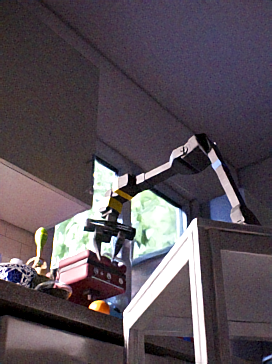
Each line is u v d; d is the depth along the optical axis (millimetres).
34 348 1010
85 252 1543
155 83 3064
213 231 799
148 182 1419
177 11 2619
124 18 2642
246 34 2770
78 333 1213
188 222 3099
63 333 1086
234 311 1170
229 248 794
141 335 1125
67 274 1553
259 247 816
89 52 2741
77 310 1143
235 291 1056
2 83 1631
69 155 1784
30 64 1783
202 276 749
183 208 3146
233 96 3195
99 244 1378
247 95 3193
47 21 2517
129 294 2349
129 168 2725
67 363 1066
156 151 2969
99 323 1187
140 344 1114
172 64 2936
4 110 1596
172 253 889
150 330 1142
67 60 1980
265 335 1234
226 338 710
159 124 3119
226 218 3019
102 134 2593
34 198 1716
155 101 3183
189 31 2735
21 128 1631
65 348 1076
